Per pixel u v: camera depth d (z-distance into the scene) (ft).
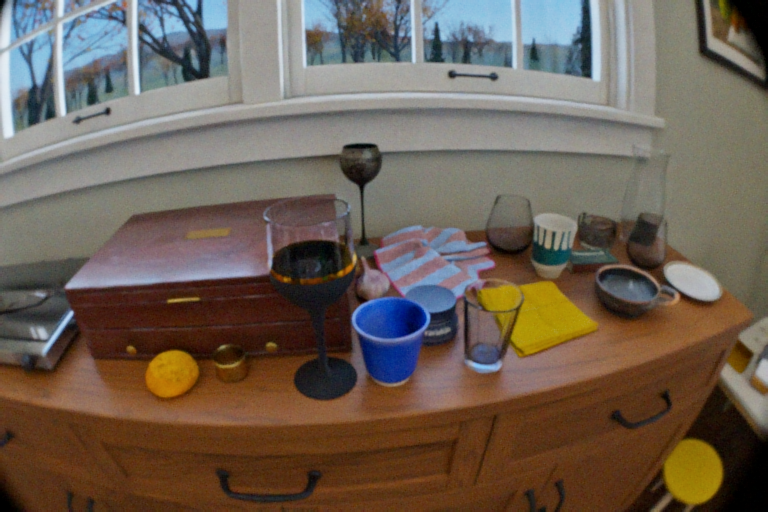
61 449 1.501
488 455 1.664
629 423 1.616
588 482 2.114
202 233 1.903
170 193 2.569
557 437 1.740
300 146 2.497
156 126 2.223
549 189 2.862
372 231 2.861
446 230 2.505
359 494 1.696
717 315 1.681
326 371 1.548
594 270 2.247
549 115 2.555
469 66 2.600
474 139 2.590
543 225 2.270
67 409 1.279
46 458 1.514
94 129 2.443
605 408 1.706
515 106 2.421
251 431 1.365
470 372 1.581
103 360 1.607
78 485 1.629
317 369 1.608
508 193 2.843
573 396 1.563
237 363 1.531
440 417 1.425
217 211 2.190
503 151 2.702
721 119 2.700
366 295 2.030
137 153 2.360
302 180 2.651
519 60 2.622
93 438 1.417
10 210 2.379
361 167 2.245
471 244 2.512
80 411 1.287
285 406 1.441
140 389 1.464
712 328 1.589
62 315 1.649
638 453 2.093
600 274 2.000
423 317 1.513
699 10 2.134
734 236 3.380
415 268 2.245
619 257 2.415
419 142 2.566
